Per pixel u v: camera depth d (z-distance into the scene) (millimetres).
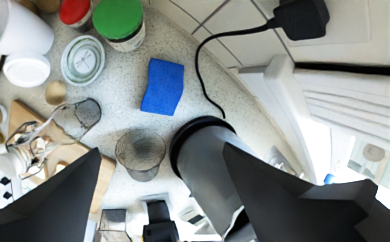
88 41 174
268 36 120
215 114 306
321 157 265
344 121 105
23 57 92
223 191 140
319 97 118
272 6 76
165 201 318
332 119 126
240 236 110
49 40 140
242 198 66
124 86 232
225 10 124
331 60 76
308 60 103
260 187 53
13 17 51
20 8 57
